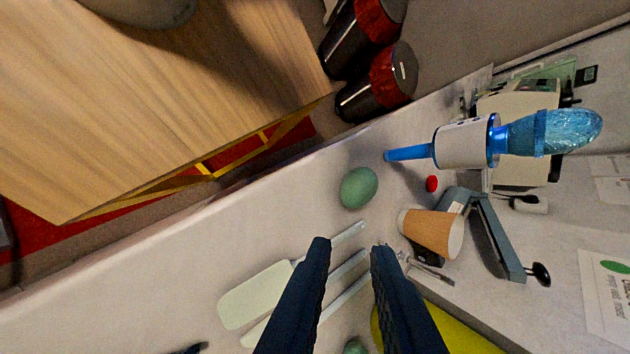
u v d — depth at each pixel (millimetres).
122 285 124
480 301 305
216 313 163
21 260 596
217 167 933
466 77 578
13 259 586
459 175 579
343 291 273
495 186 758
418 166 403
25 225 595
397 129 334
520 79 642
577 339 226
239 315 163
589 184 576
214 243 157
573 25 610
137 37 165
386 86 947
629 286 249
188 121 193
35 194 138
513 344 250
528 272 275
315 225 228
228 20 209
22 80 131
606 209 483
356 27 922
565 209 532
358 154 270
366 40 970
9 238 567
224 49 209
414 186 399
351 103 1242
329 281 241
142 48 167
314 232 228
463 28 829
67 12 140
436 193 487
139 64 167
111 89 158
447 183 538
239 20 216
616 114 613
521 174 593
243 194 171
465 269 364
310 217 222
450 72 956
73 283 111
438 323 259
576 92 654
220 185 949
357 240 285
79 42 145
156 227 476
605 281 264
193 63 192
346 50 1069
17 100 130
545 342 235
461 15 812
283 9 249
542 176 553
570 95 440
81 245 672
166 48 178
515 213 592
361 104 1185
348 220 267
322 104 1331
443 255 277
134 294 128
